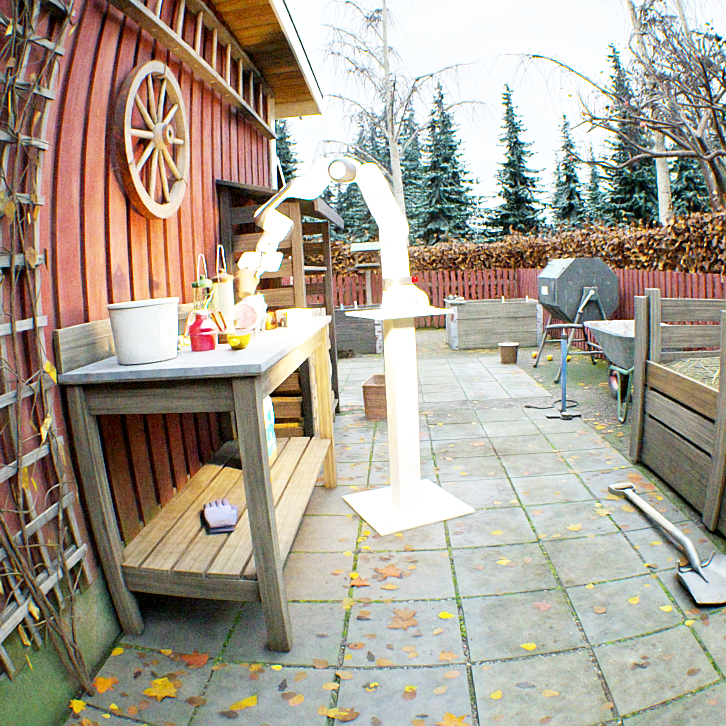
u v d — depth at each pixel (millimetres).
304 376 2984
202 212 2647
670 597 1491
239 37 3023
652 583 1609
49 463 1296
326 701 1255
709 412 1951
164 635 1535
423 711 1195
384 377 4373
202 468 2362
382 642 1517
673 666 1137
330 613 1688
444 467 2980
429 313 2224
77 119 1367
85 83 1362
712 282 3142
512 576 1824
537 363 5690
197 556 1563
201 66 2228
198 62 2167
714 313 2589
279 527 1761
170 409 1384
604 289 4748
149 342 1422
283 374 1747
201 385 1367
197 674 1350
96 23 1303
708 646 1158
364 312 2378
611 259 6531
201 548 1616
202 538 1685
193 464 2399
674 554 1763
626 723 971
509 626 1532
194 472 2403
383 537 2214
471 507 2441
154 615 1647
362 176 2213
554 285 4885
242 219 2871
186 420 2351
